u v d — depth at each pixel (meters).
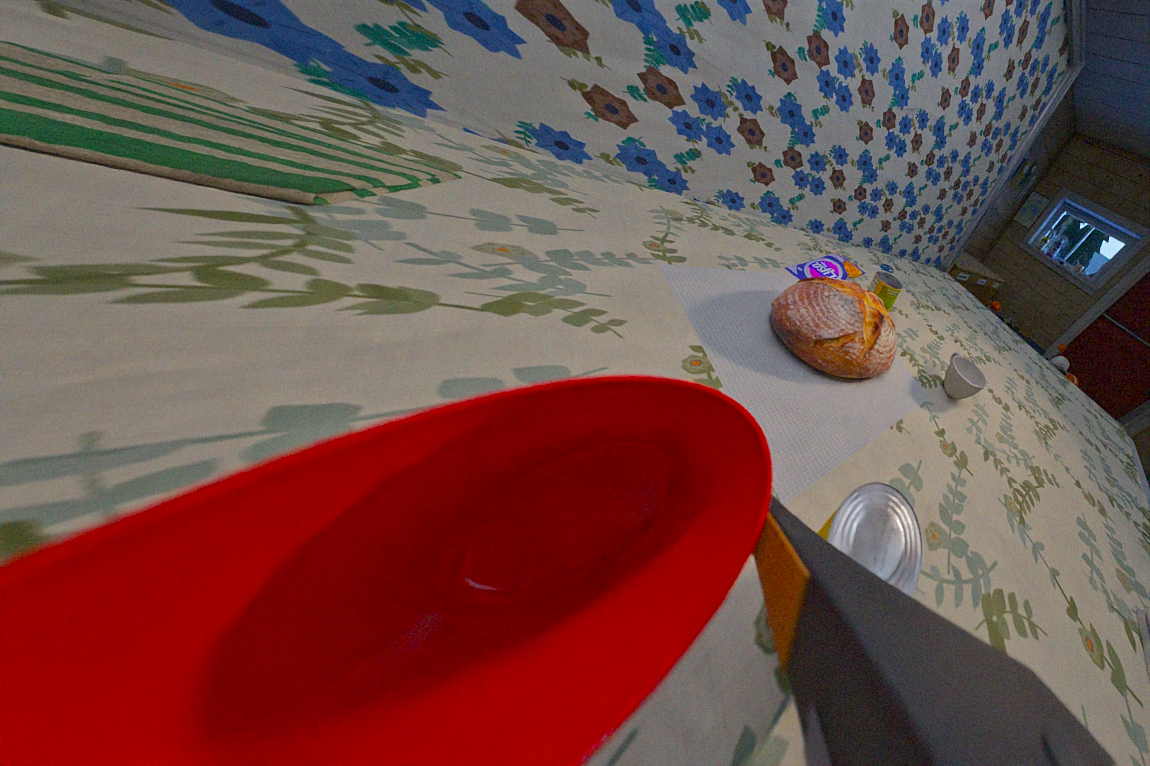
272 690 0.058
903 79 0.680
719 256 0.468
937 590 0.256
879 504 0.194
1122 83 1.753
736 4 0.445
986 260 3.204
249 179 0.235
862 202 0.847
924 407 0.456
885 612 0.053
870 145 0.738
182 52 0.298
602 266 0.330
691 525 0.097
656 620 0.071
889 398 0.424
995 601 0.279
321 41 0.324
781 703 0.169
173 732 0.051
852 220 0.869
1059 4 0.845
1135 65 1.593
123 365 0.165
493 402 0.055
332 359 0.188
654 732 0.146
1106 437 0.850
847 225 0.869
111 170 0.218
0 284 0.172
